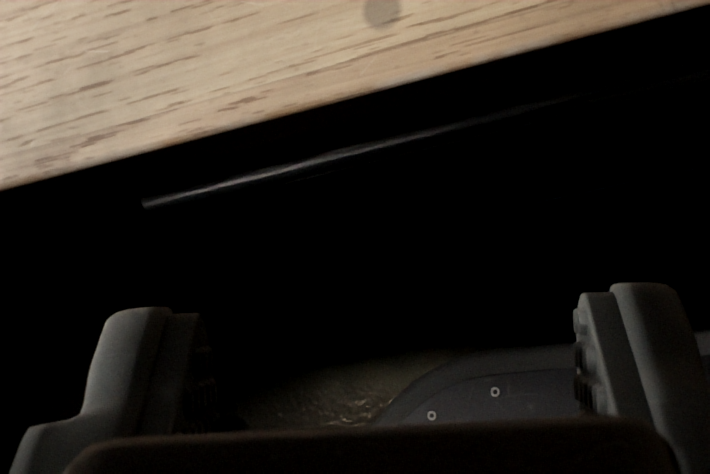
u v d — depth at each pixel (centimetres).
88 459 8.2
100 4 48.0
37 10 49.0
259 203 124.8
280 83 45.5
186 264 127.4
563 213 135.4
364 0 44.5
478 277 138.4
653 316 16.5
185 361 16.5
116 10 47.8
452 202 118.2
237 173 56.1
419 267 140.7
